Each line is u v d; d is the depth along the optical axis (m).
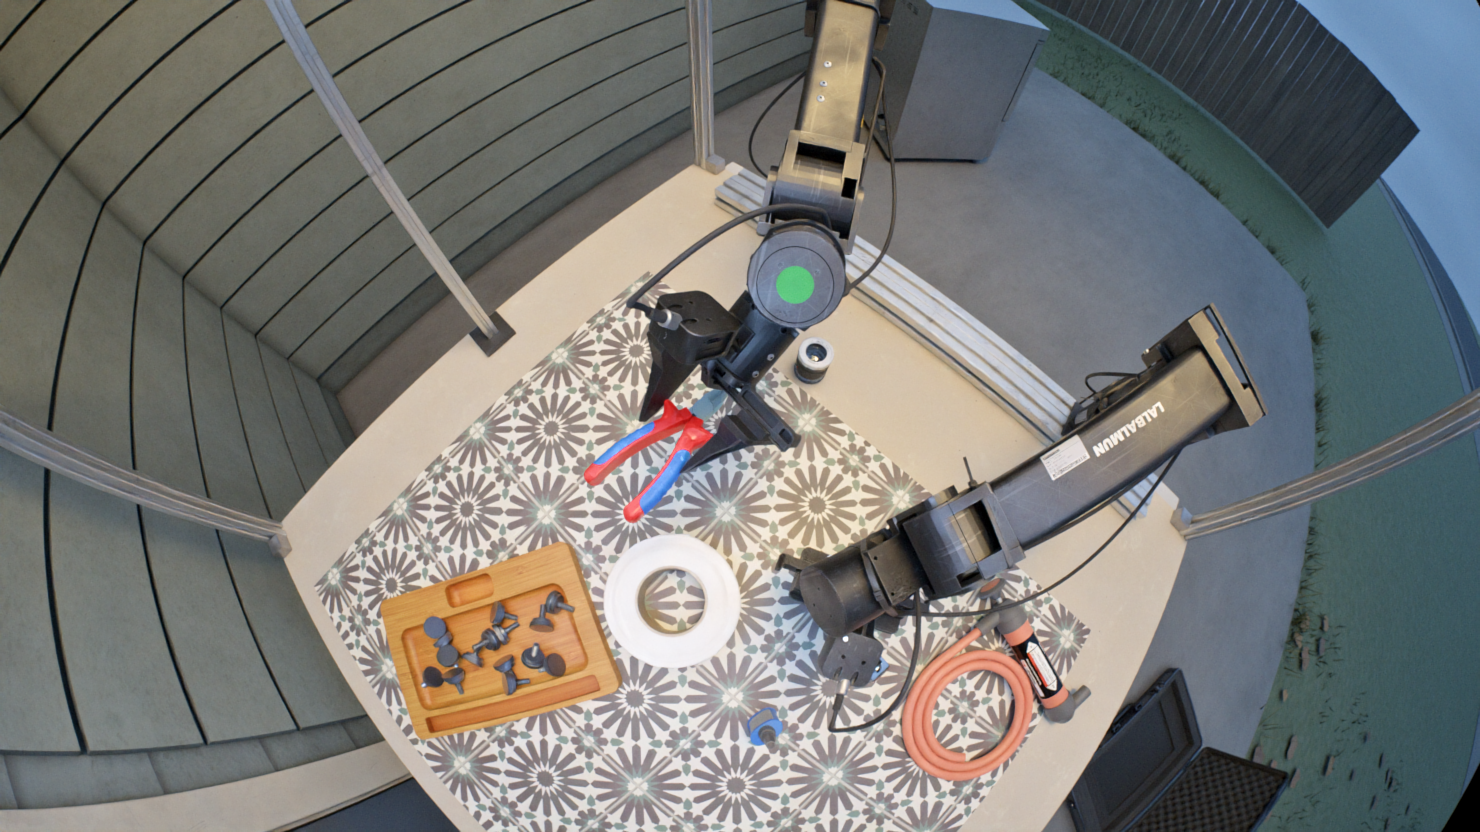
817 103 0.324
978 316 1.650
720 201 0.809
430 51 1.014
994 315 1.653
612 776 0.445
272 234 0.976
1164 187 2.142
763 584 0.552
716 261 0.767
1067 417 0.597
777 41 2.061
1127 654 0.470
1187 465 1.352
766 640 0.522
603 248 0.785
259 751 0.312
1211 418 0.203
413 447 0.630
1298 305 1.766
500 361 0.692
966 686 0.481
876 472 0.611
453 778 0.427
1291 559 1.100
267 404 0.949
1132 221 1.953
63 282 0.316
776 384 0.669
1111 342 1.604
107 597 0.228
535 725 0.470
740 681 0.500
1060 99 2.503
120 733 0.143
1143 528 0.552
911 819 0.406
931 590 0.314
